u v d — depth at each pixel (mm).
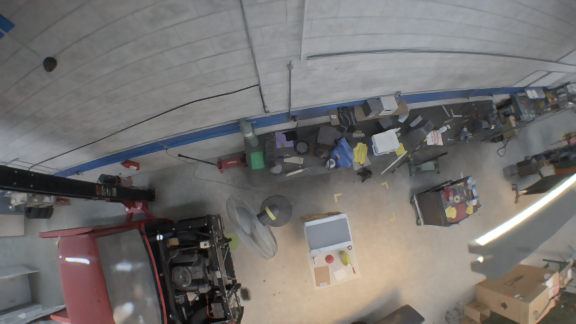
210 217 2851
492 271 365
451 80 2586
